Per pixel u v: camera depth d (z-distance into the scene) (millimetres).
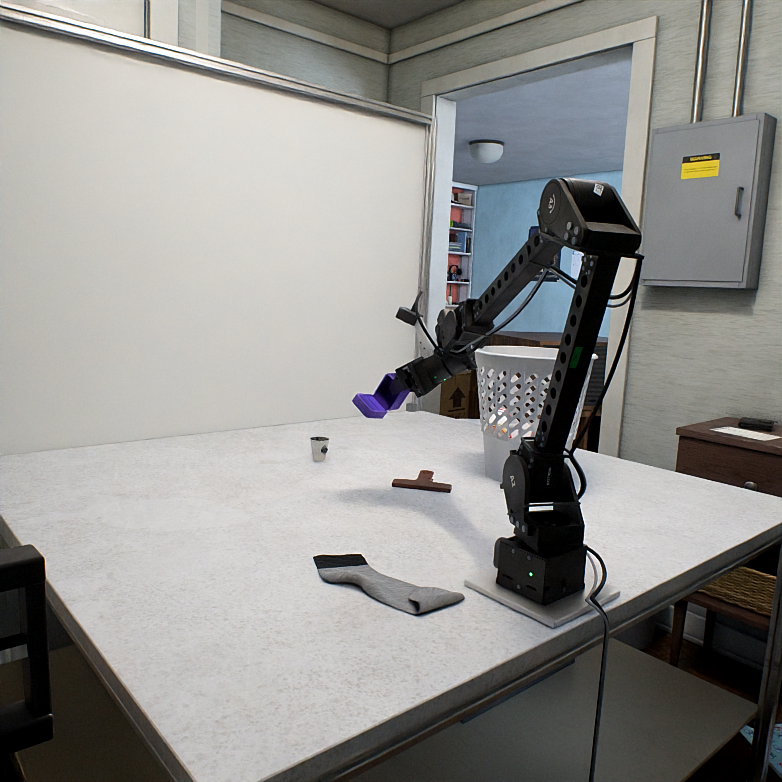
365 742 663
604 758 1374
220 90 1808
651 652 2240
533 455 954
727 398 2202
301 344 2089
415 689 731
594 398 3126
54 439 1659
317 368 2140
